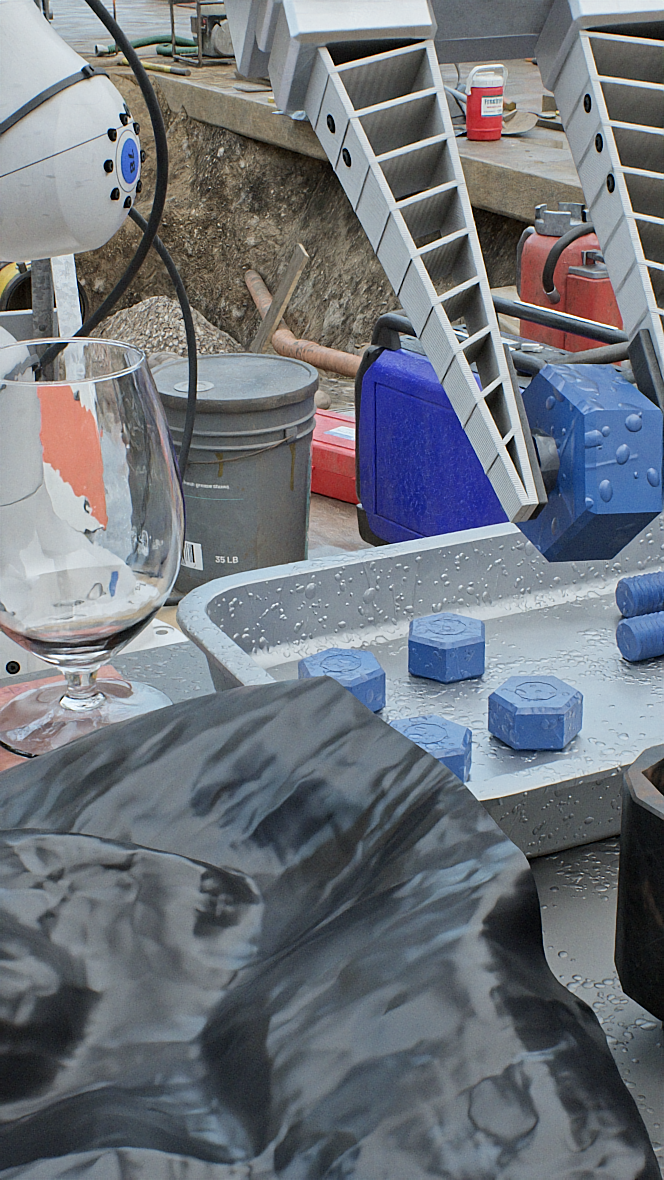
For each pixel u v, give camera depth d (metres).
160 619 1.211
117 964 0.531
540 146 7.997
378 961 0.491
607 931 0.570
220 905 0.555
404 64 0.338
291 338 7.461
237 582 0.746
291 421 2.987
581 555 0.330
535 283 3.742
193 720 0.613
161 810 0.594
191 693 0.739
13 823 0.610
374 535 3.227
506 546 0.799
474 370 2.941
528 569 0.807
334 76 0.330
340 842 0.571
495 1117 0.448
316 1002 0.490
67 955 0.522
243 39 0.356
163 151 0.927
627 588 0.787
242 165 9.998
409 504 3.106
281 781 0.590
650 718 0.700
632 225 0.332
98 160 0.907
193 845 0.588
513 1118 0.448
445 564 0.787
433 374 2.986
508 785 0.578
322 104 0.339
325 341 8.926
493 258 7.982
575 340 3.728
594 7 0.342
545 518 0.326
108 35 13.758
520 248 3.887
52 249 0.935
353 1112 0.460
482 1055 0.460
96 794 0.602
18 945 0.499
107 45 12.968
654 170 0.350
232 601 0.744
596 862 0.609
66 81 0.899
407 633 0.780
